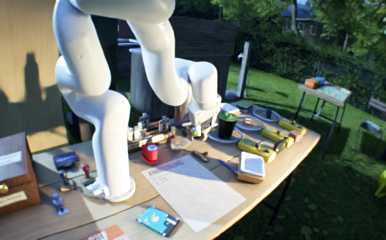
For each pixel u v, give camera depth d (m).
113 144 0.502
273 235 1.222
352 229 1.178
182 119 0.987
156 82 0.500
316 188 1.685
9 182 0.378
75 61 0.355
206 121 1.120
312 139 1.036
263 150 0.847
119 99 0.476
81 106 0.482
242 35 7.091
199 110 0.667
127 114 0.506
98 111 0.458
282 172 0.762
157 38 0.443
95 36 0.366
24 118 1.507
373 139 2.762
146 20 0.340
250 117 1.194
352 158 2.151
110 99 0.464
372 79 3.943
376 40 27.283
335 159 2.154
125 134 0.531
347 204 1.444
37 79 1.499
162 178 0.685
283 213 1.451
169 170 0.728
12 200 0.393
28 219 0.401
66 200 0.517
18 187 0.400
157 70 0.480
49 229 0.399
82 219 0.471
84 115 0.489
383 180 1.437
